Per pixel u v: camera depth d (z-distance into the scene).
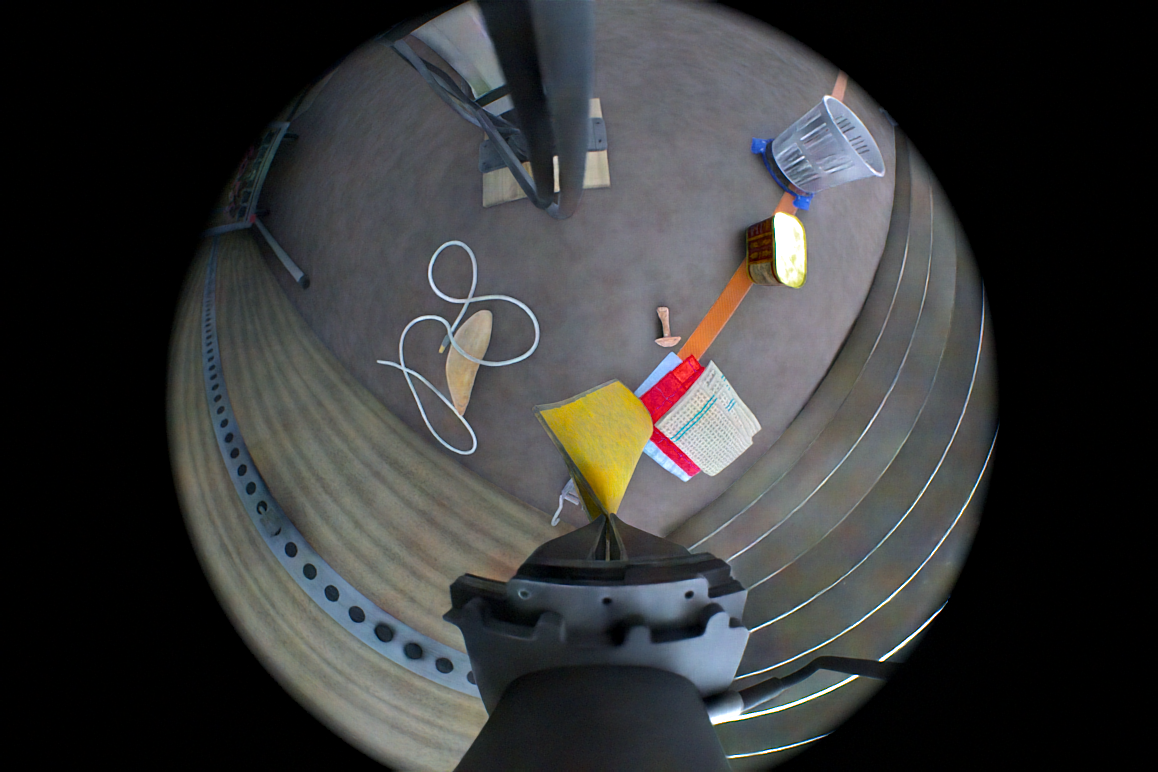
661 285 0.308
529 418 0.422
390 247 0.309
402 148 0.207
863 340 0.227
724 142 0.182
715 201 0.239
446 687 0.118
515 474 0.484
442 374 0.407
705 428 0.353
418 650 0.147
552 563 0.057
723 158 0.199
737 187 0.219
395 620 0.166
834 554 0.146
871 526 0.113
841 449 0.224
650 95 0.158
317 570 0.130
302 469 0.214
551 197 0.052
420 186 0.257
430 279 0.330
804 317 0.282
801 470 0.287
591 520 0.131
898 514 0.078
